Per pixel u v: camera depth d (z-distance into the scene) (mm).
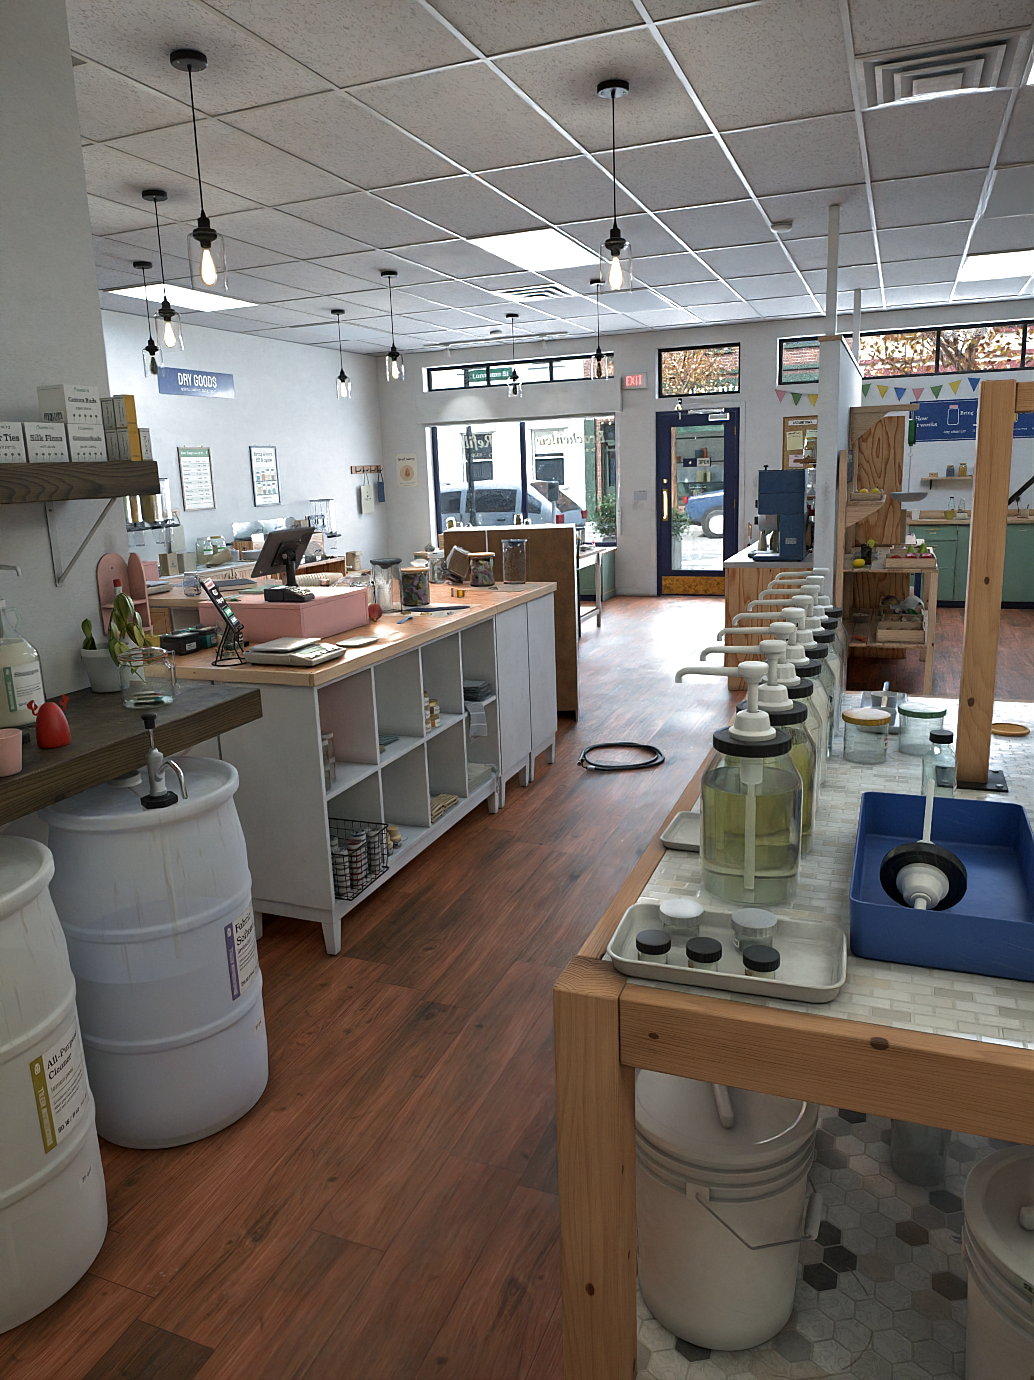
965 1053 1071
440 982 3041
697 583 11308
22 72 2455
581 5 3050
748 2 3054
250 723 3125
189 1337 1803
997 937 1205
